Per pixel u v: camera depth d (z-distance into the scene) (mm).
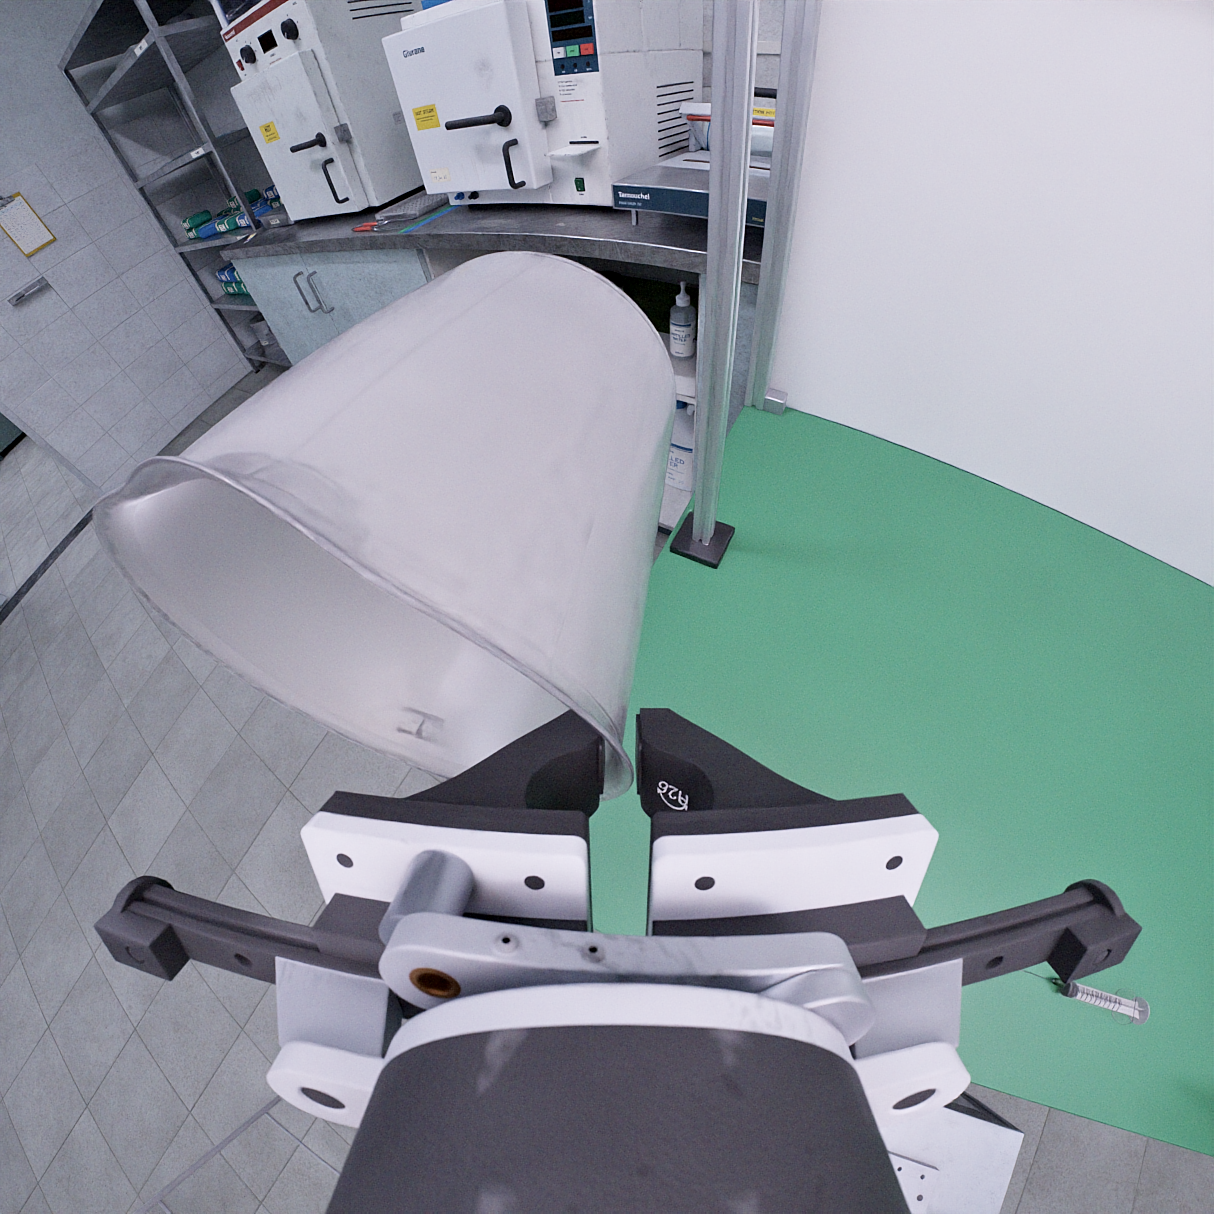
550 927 59
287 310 1353
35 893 926
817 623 503
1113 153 245
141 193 1399
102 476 1875
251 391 2298
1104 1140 534
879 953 54
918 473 607
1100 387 406
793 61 306
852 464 621
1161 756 372
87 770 1158
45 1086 642
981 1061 267
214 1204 561
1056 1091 239
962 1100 441
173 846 1035
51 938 859
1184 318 300
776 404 666
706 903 60
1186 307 293
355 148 859
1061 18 194
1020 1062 259
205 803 1107
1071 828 356
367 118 828
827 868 59
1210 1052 220
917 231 400
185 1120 657
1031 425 496
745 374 810
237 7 790
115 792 1119
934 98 290
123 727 1242
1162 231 263
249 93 752
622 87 600
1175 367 337
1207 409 341
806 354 602
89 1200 516
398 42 544
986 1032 279
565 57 542
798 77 313
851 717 447
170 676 1340
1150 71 188
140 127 1286
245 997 835
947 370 510
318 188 957
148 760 1179
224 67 1127
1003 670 452
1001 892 340
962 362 490
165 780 1142
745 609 518
